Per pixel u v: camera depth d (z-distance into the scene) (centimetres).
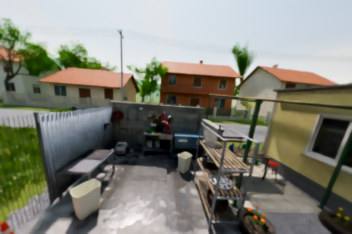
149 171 329.9
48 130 194.8
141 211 213.3
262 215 205.4
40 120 180.6
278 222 212.8
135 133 449.8
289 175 334.4
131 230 181.9
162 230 185.3
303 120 309.2
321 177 266.8
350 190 224.5
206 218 209.8
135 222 193.9
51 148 202.4
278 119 378.4
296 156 319.9
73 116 245.8
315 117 284.7
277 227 203.7
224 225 200.2
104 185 266.9
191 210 222.8
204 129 393.3
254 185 306.2
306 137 300.2
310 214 234.4
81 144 275.0
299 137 315.8
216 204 200.3
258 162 404.6
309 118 296.5
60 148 220.2
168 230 185.9
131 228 184.7
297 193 289.7
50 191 207.2
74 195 195.7
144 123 442.4
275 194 280.7
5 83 1330.7
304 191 296.7
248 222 195.7
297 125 322.6
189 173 335.0
